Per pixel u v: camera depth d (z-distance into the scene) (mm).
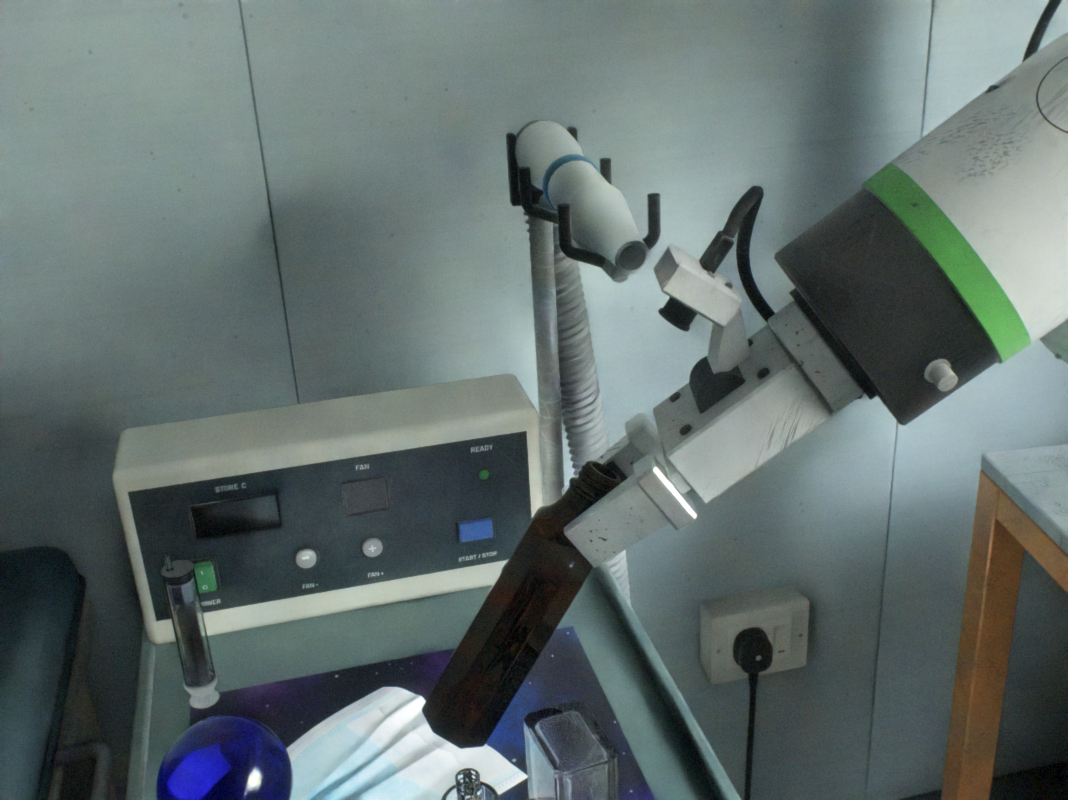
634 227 692
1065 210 483
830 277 513
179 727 812
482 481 903
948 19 1078
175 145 963
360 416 898
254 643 895
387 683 841
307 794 730
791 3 1037
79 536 1077
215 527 865
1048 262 490
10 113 924
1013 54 1107
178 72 941
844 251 515
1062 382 1274
